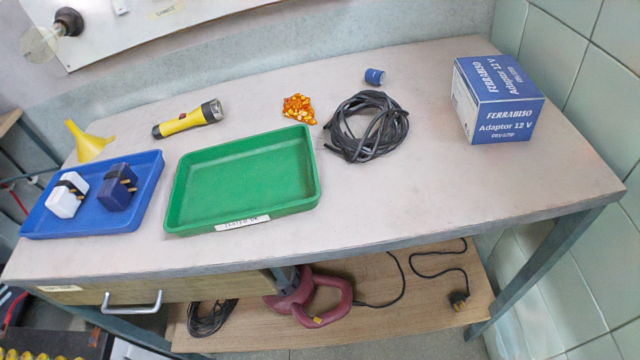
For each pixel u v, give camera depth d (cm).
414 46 57.8
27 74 58.0
